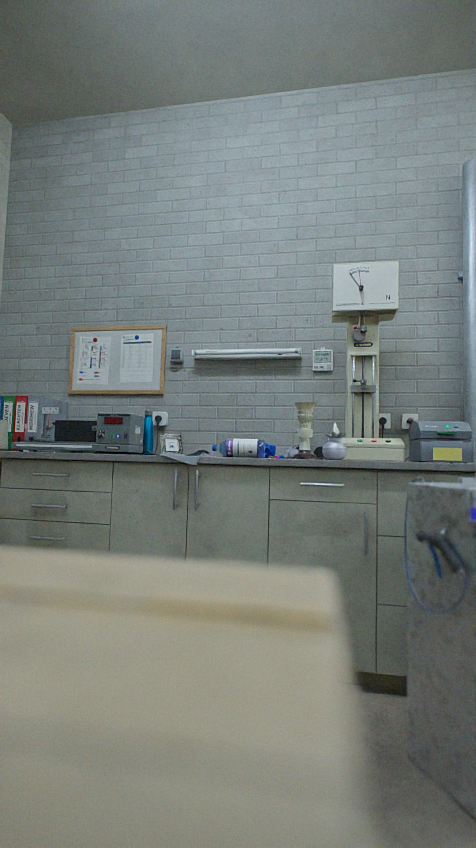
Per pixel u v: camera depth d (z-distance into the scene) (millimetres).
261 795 192
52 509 2019
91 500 1988
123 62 2504
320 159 2601
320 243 2563
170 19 2252
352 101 2592
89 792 191
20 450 2177
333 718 251
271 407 2543
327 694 277
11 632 359
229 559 1857
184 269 2703
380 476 1773
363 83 2588
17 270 2914
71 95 2744
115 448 2073
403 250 2476
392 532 1749
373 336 2138
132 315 2742
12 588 473
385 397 2434
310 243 2574
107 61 2501
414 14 2193
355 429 2120
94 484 1991
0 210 2906
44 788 192
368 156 2551
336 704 266
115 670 299
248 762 213
